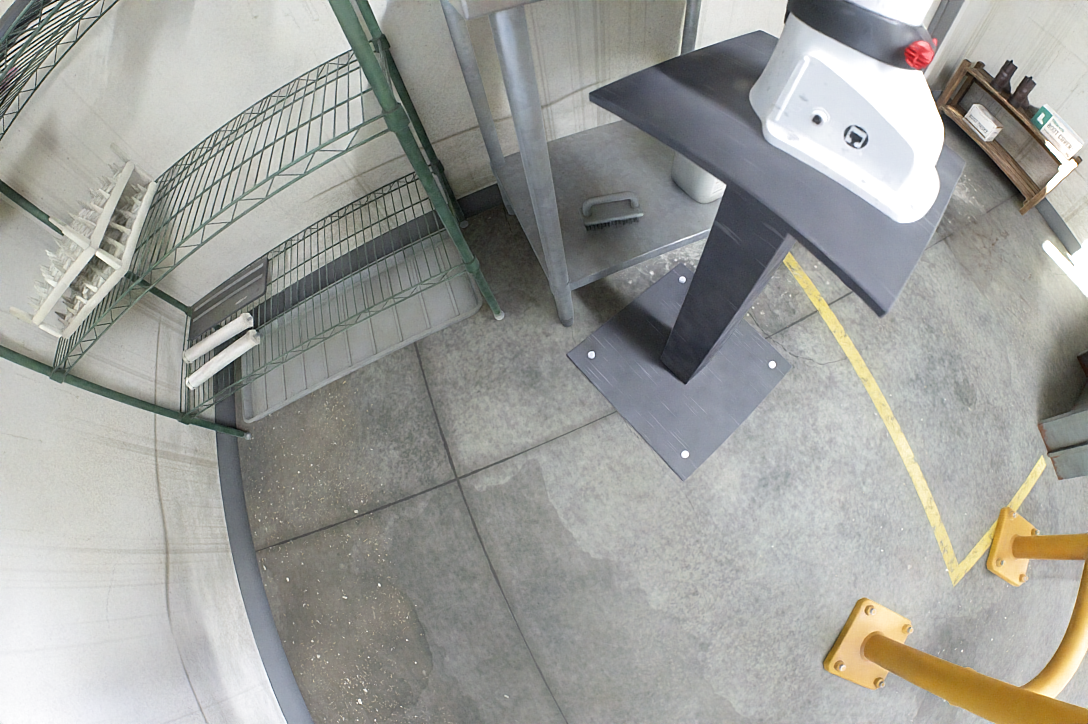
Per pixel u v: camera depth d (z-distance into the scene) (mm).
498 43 344
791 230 256
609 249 903
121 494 522
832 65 206
